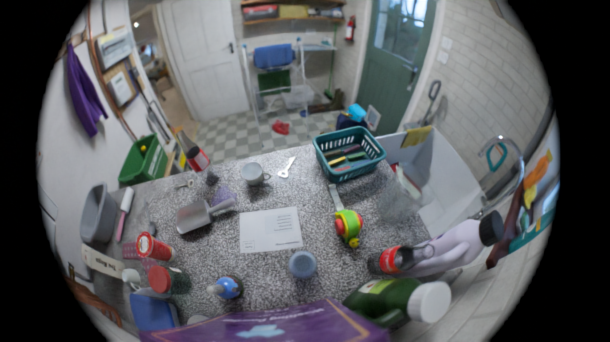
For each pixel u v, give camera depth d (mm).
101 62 293
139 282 223
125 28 380
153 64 3990
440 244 201
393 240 352
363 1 1114
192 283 277
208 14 1157
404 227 371
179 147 1219
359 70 1754
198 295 258
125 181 546
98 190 325
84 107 229
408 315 109
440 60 700
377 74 1491
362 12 1227
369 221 394
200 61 1569
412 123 1068
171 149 1109
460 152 763
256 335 110
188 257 322
